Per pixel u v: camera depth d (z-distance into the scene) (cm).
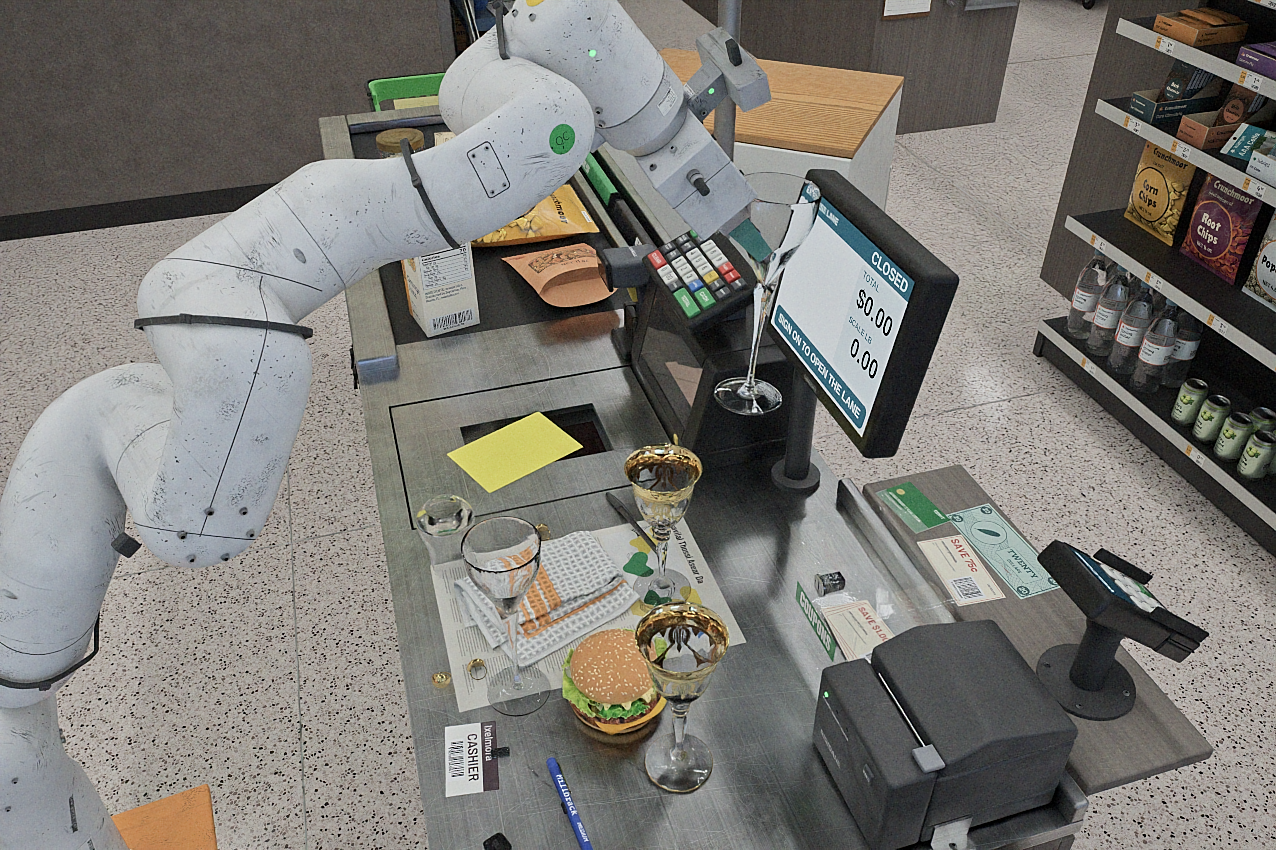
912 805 93.6
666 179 79.8
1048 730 93.5
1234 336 247.4
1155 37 253.9
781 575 128.1
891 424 107.5
